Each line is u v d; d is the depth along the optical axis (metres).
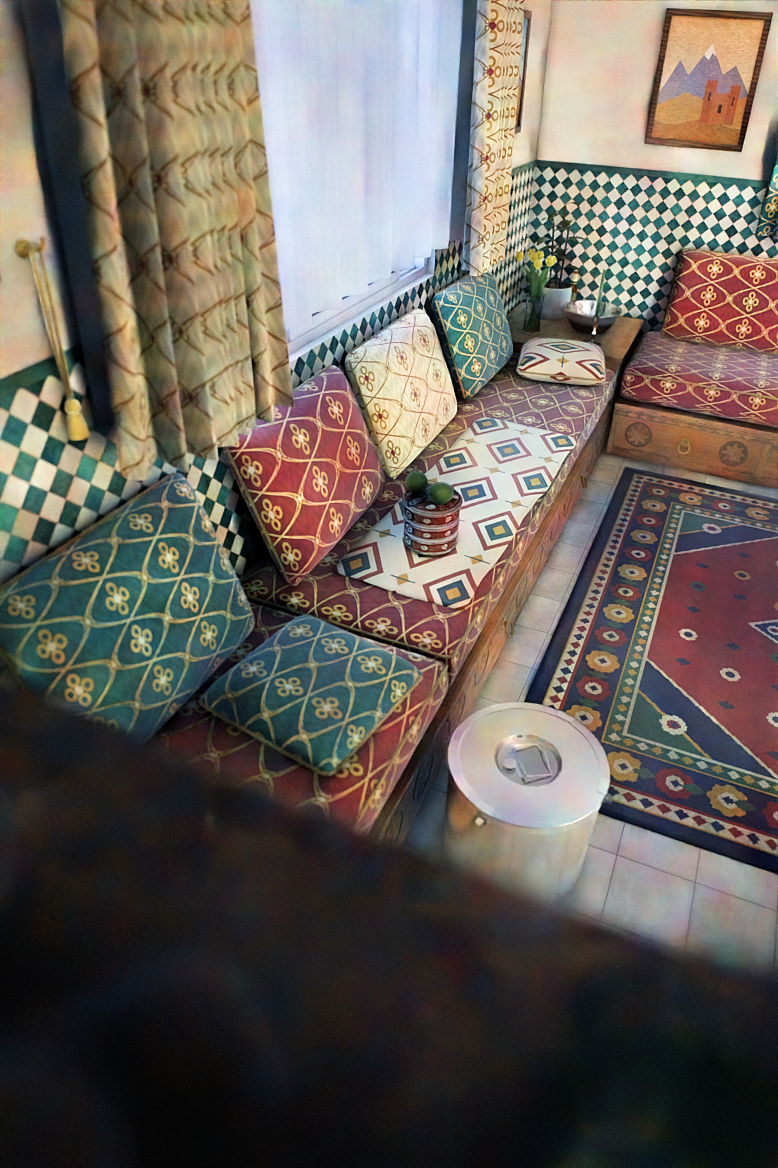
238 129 1.349
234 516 2.070
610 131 3.619
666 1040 0.193
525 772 1.690
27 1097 0.139
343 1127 0.222
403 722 1.694
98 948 0.265
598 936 0.273
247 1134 0.202
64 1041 0.190
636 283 3.950
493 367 3.169
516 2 2.433
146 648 1.507
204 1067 0.189
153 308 1.321
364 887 0.288
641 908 1.814
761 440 3.441
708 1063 0.189
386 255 2.382
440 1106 0.227
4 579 1.388
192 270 1.315
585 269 4.018
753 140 3.398
